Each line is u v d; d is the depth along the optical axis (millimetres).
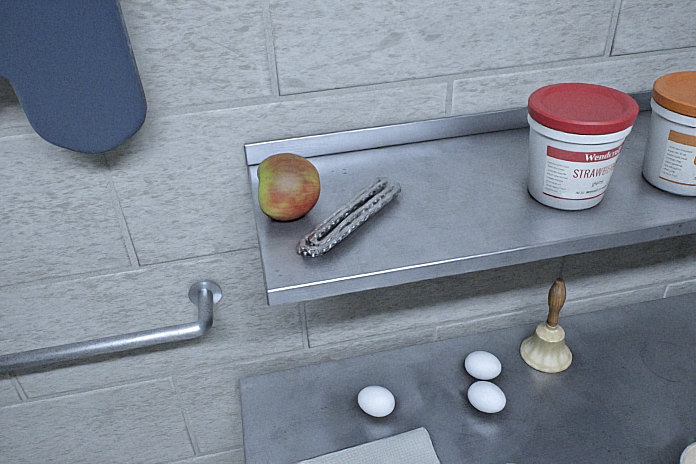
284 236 619
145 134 709
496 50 743
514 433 848
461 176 705
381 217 640
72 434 970
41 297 808
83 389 922
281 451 841
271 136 744
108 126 628
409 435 840
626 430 844
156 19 639
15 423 930
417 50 721
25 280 788
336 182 707
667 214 621
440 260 574
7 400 901
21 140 682
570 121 566
